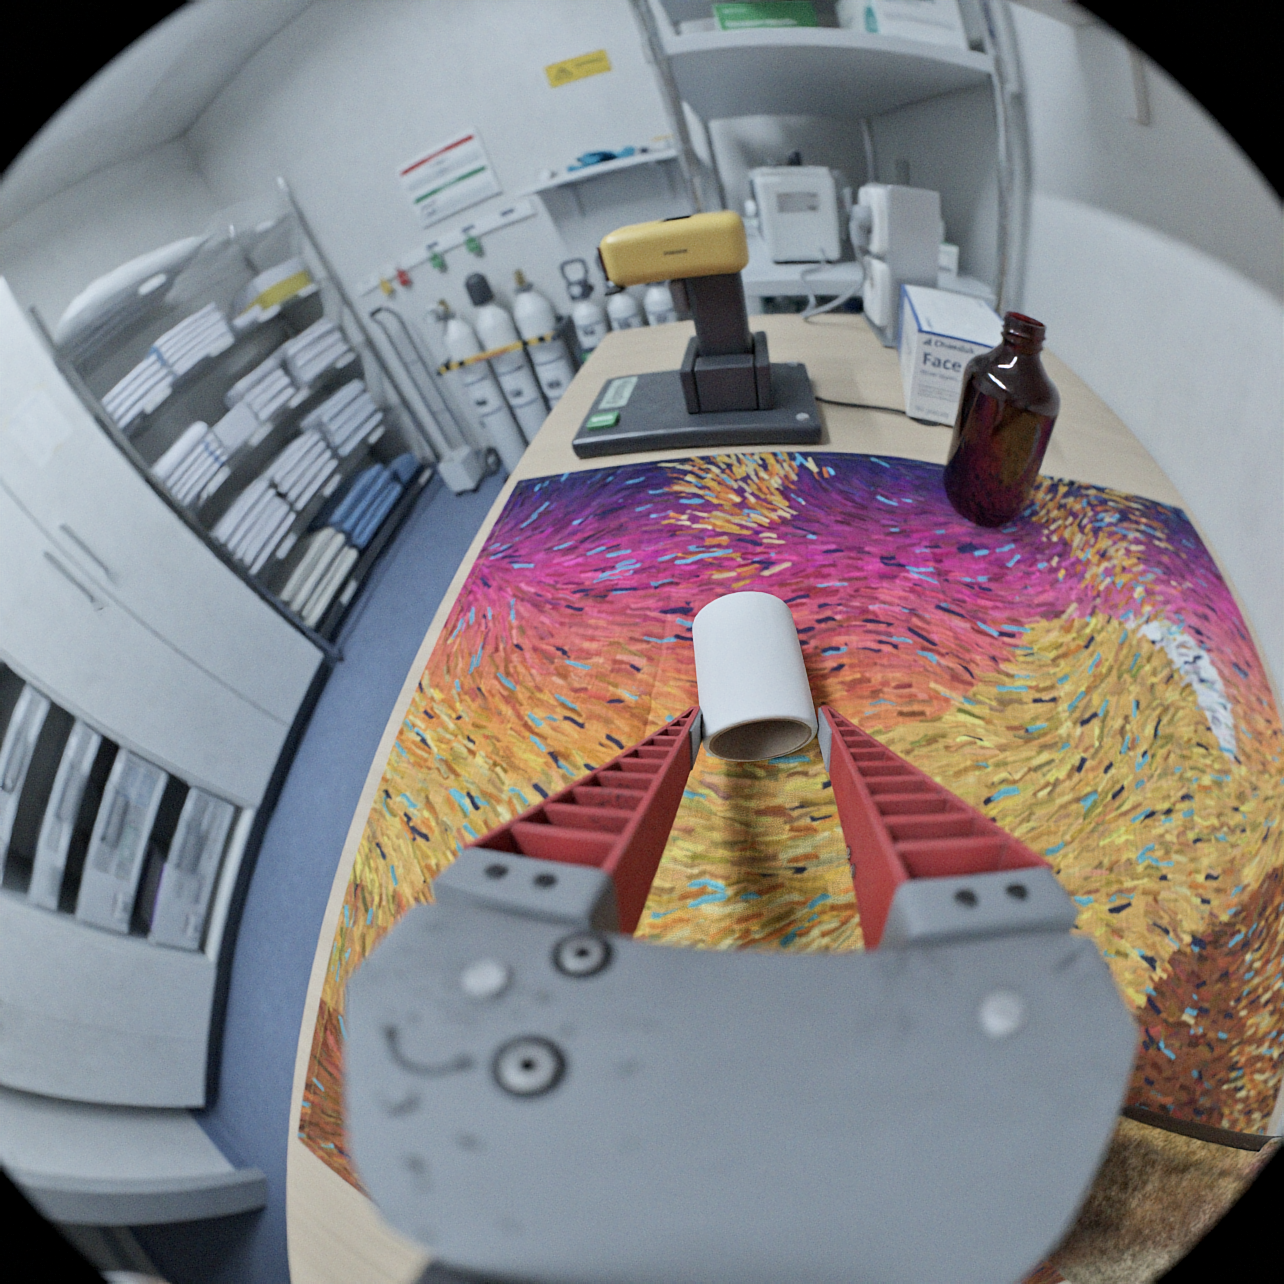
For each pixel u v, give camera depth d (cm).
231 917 110.1
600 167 78.6
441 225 107.6
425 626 162.1
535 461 39.1
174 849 92.8
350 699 153.4
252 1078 78.7
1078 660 17.4
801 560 25.5
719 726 16.9
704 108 49.8
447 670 27.8
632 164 79.1
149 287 49.6
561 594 28.7
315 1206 9.6
